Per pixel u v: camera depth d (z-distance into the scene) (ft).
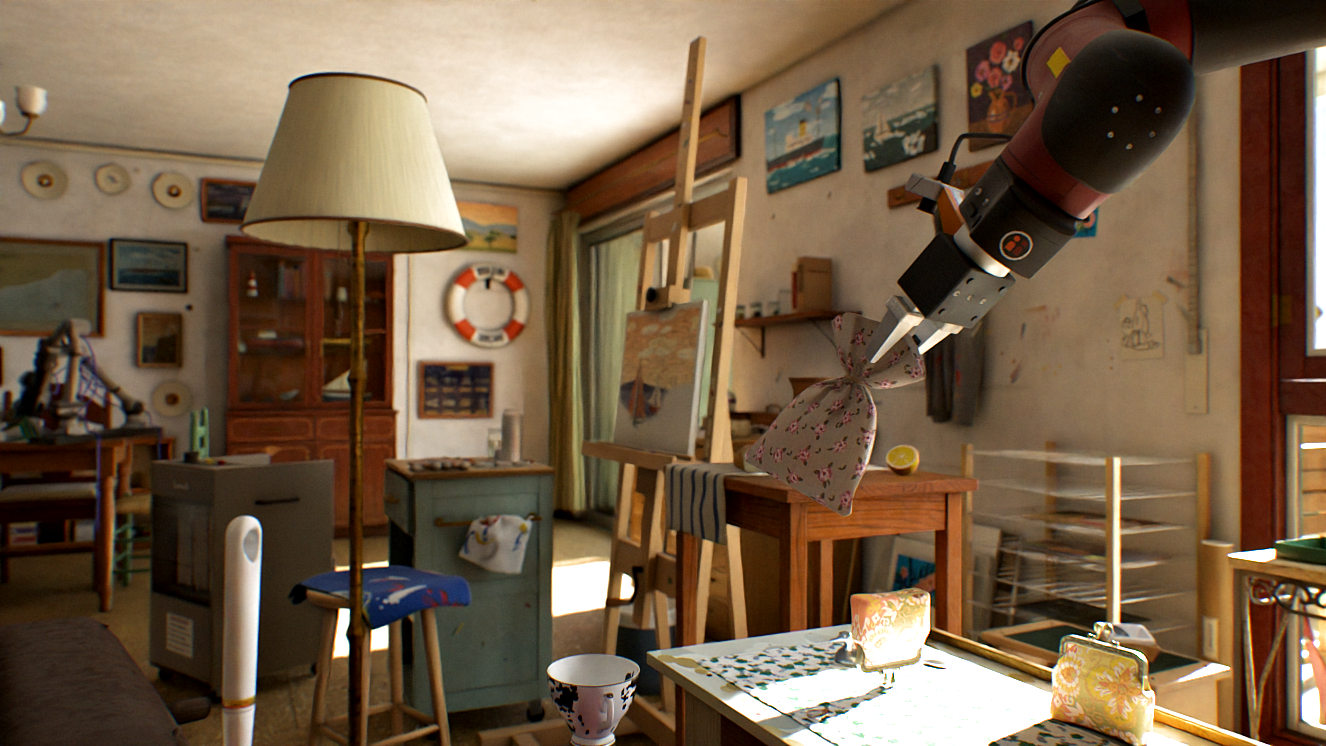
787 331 13.516
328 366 19.951
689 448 6.976
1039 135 2.227
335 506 18.779
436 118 16.281
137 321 18.462
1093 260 8.735
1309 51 7.017
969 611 8.524
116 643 4.487
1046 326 9.231
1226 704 7.272
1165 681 5.670
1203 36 2.421
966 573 8.513
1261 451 7.259
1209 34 2.414
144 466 18.434
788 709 2.970
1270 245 7.223
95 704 3.449
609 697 2.688
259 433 18.170
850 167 12.172
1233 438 7.505
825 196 12.678
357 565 5.824
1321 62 13.256
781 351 13.658
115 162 18.314
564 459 21.097
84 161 18.086
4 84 14.499
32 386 12.760
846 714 2.928
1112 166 2.161
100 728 3.222
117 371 18.306
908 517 5.099
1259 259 7.285
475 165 19.828
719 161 15.201
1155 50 2.080
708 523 5.374
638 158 18.175
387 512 9.327
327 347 19.447
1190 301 7.782
